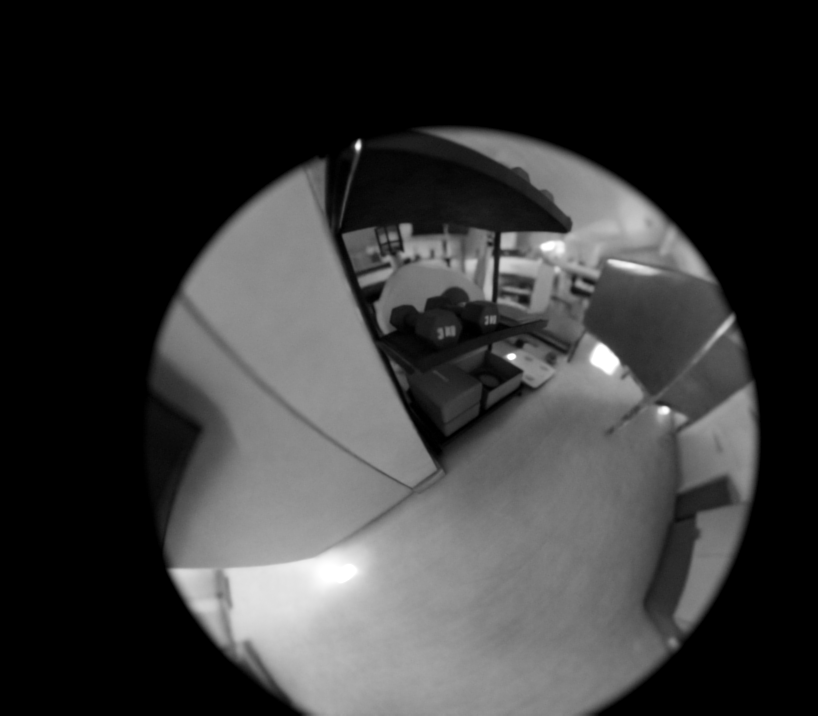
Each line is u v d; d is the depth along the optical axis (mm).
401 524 416
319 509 201
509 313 302
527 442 522
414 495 463
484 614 253
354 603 267
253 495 87
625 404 575
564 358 815
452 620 249
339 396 116
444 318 187
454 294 506
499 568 326
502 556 344
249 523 90
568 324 1278
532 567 311
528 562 322
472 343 235
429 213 95
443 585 314
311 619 192
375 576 327
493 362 605
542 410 591
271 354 51
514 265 992
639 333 218
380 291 975
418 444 272
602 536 303
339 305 65
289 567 296
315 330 65
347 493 230
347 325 79
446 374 413
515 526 385
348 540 386
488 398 470
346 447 163
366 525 415
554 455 483
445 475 490
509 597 273
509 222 119
